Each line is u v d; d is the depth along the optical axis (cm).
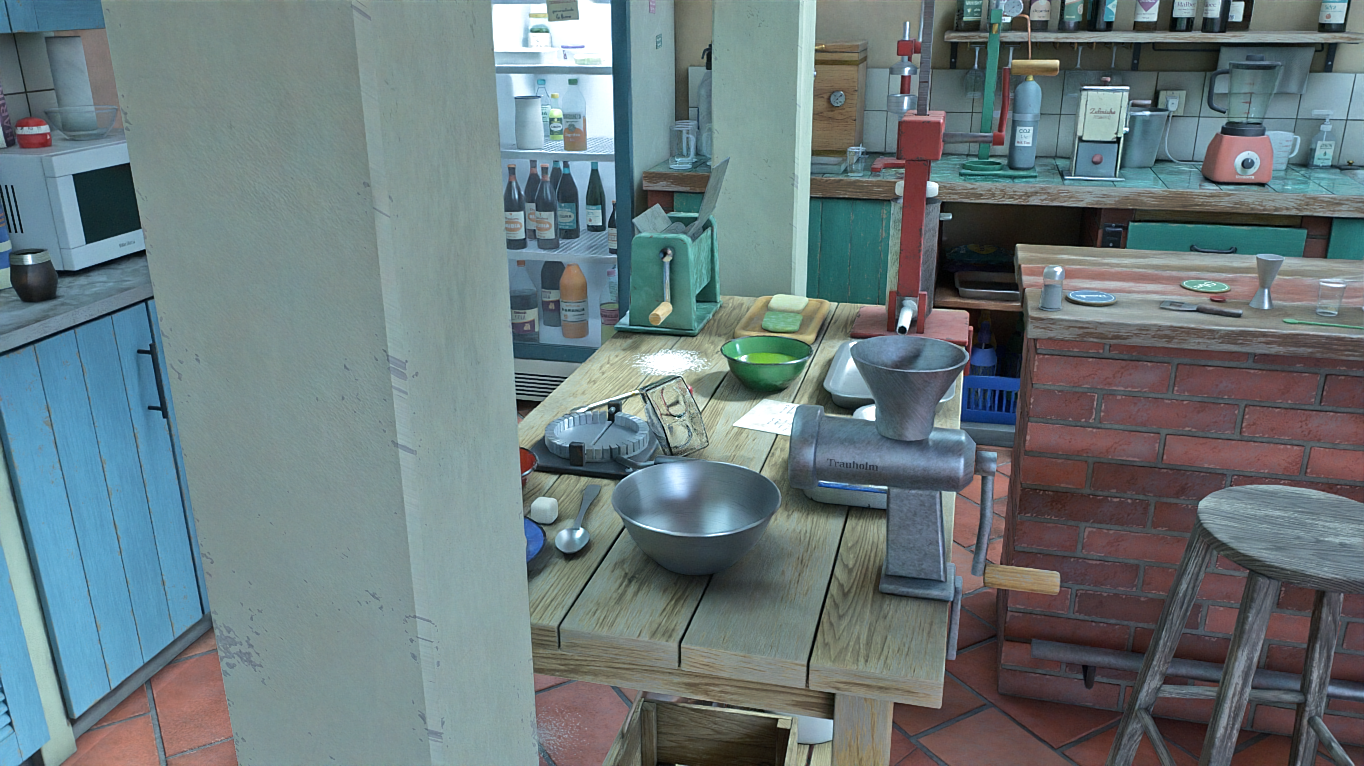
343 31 64.9
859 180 347.9
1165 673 195.1
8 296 221.3
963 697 240.7
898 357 116.4
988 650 257.6
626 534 131.1
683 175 362.3
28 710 210.3
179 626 250.4
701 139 398.2
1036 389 216.3
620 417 159.5
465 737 87.2
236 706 86.6
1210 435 210.8
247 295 73.1
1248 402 206.8
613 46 354.8
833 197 355.5
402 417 73.6
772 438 158.7
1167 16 364.9
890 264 204.1
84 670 223.4
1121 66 373.6
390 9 67.1
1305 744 199.4
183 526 248.9
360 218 68.9
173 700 242.0
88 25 244.6
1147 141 359.3
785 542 128.9
